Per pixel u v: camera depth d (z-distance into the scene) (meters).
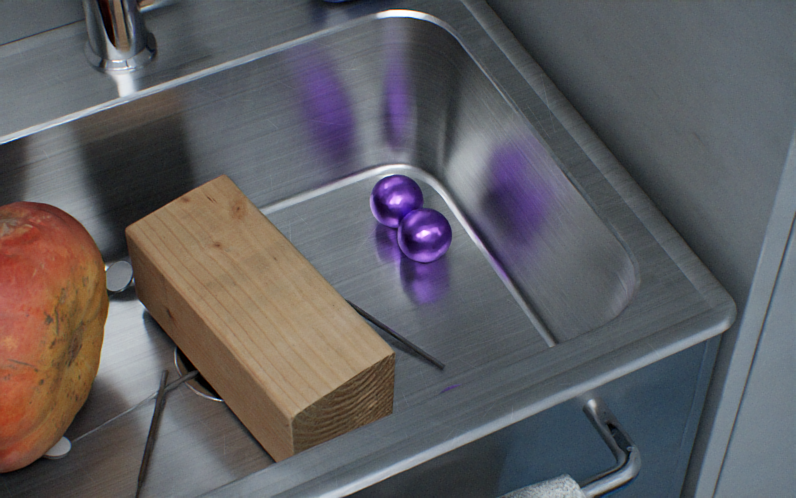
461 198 1.236
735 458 1.176
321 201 1.251
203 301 1.064
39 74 1.124
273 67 1.154
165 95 1.123
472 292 1.190
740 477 1.207
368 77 1.206
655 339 0.967
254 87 1.158
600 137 1.120
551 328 1.158
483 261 1.210
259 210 1.120
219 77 1.136
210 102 1.147
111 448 1.095
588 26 1.076
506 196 1.160
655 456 1.106
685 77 0.980
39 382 0.982
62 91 1.112
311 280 1.078
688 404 1.072
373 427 0.925
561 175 1.070
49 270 0.987
